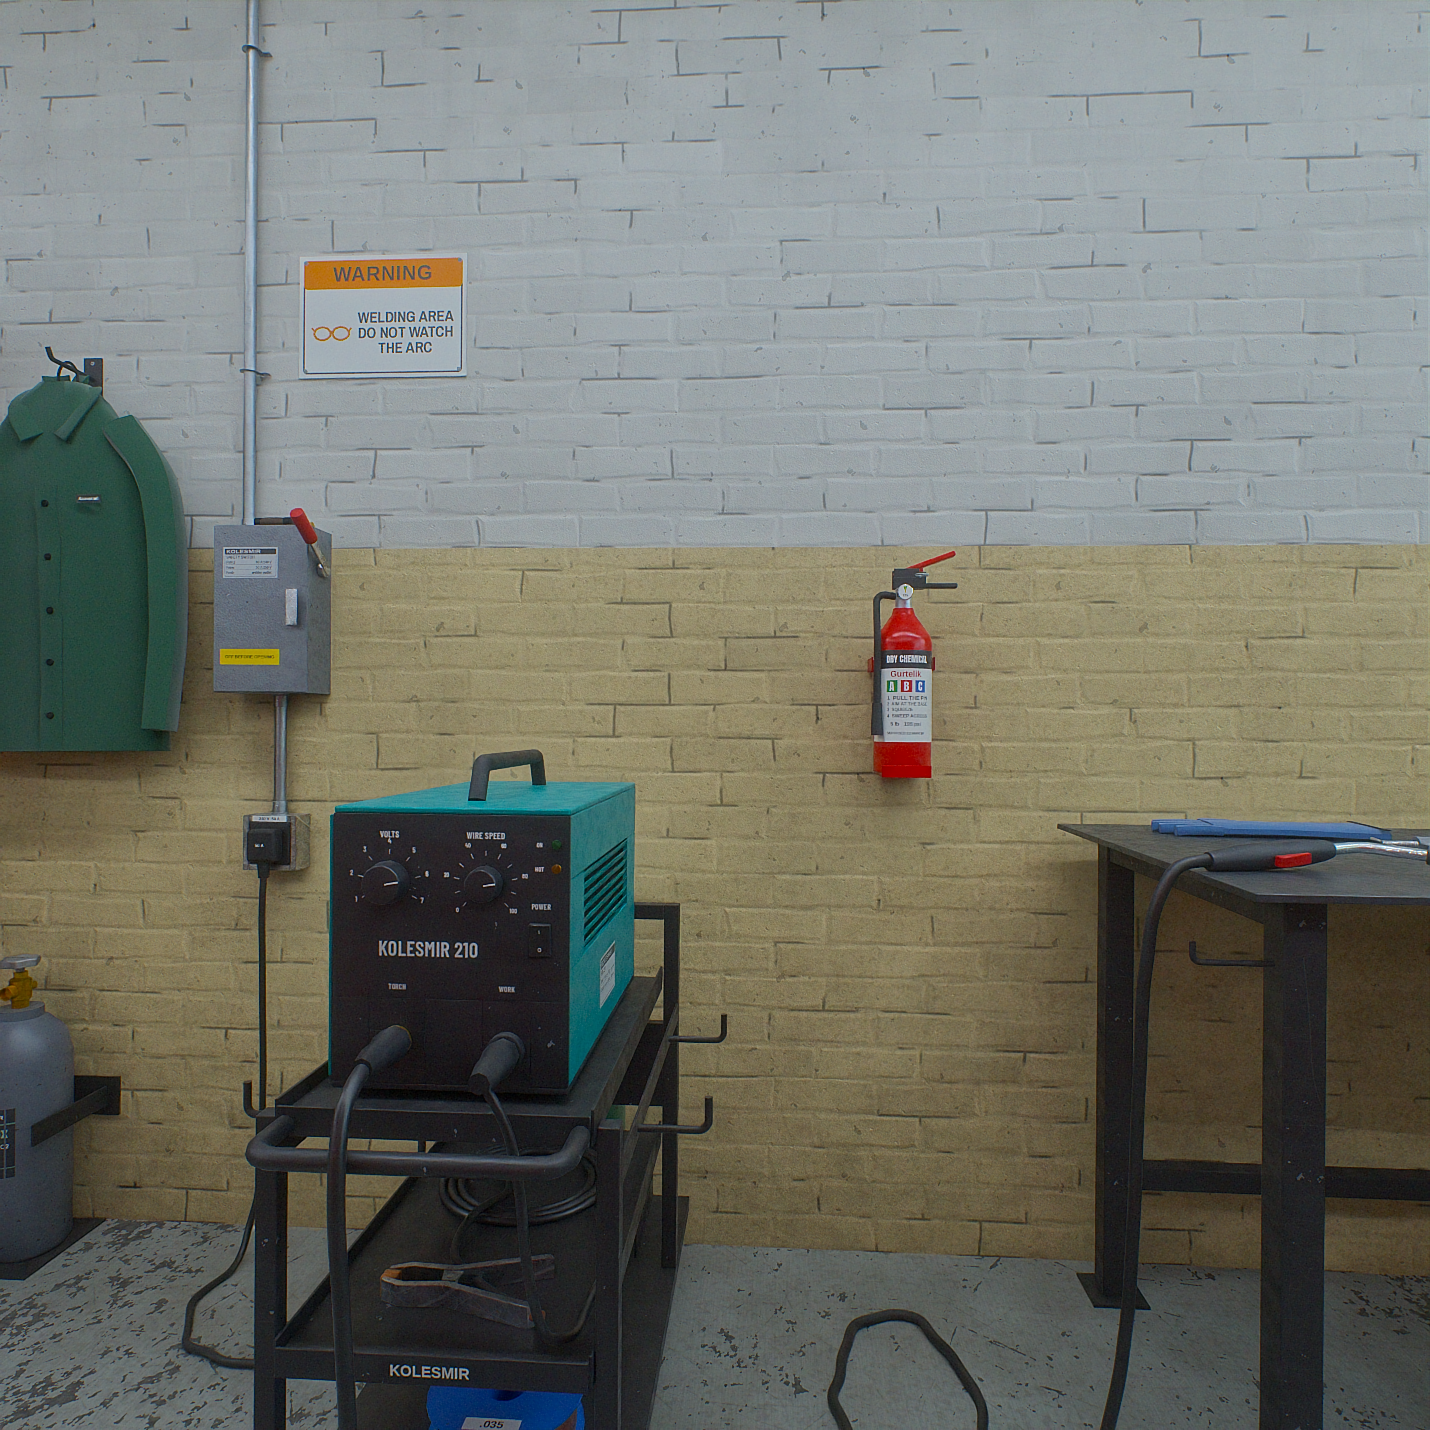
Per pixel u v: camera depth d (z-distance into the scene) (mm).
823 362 1867
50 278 1970
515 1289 1134
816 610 1869
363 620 1927
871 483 1861
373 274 1921
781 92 1872
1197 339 1821
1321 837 1557
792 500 1871
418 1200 1343
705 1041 1437
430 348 1914
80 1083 1961
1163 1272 1800
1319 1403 1110
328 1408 1427
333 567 1931
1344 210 1804
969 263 1849
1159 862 1317
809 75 1869
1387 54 1799
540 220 1903
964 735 1850
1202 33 1820
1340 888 1090
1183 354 1823
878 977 1861
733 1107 1880
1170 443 1825
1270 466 1813
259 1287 1019
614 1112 1684
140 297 1957
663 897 1888
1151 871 1520
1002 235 1845
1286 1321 1112
